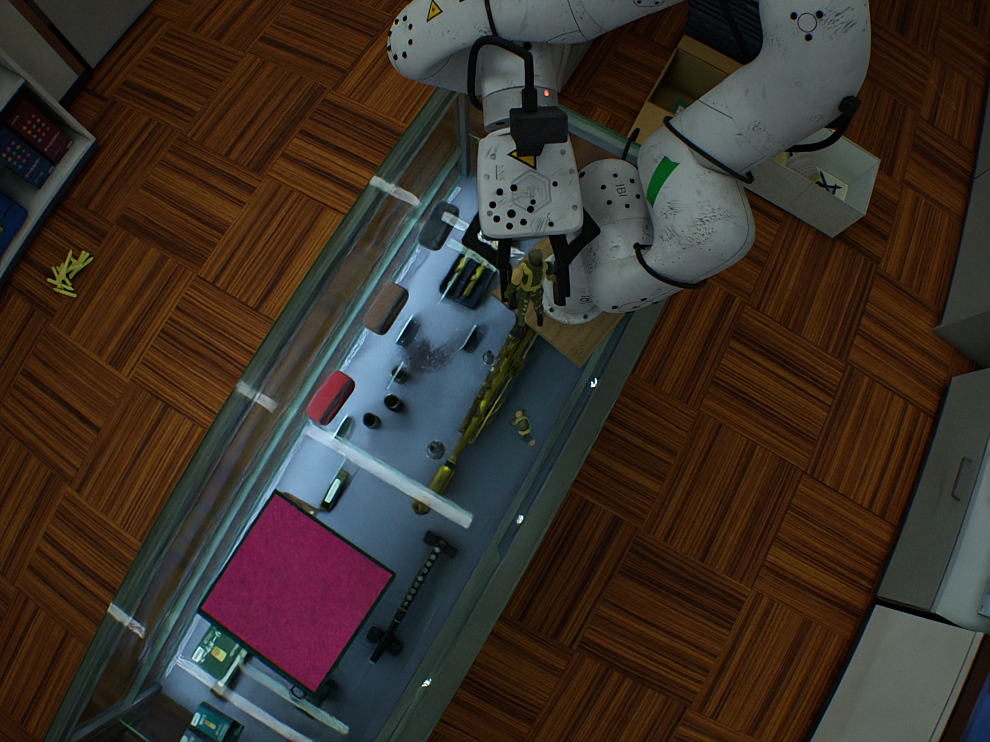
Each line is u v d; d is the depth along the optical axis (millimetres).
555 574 1713
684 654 1666
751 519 1752
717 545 1735
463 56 519
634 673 1654
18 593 1652
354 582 798
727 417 1817
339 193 1949
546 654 1664
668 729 1618
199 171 1963
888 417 1825
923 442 1808
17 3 1573
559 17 440
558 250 534
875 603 1697
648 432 1803
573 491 1763
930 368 1863
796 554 1730
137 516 1719
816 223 1934
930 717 1166
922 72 2140
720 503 1761
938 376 1858
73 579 1670
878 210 1985
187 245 1905
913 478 1783
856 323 1890
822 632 1679
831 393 1838
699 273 513
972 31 2216
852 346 1873
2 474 1731
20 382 1797
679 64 1931
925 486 1670
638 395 1826
